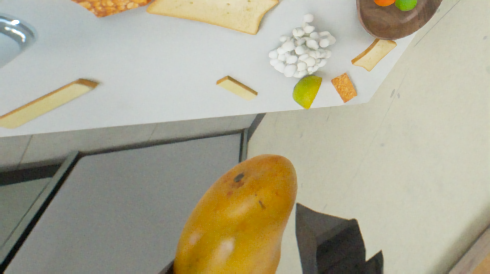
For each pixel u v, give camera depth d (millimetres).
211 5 270
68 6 210
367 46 515
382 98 625
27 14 198
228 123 1167
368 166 571
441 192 425
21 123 226
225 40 314
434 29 586
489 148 396
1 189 667
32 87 223
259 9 308
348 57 494
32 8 198
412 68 589
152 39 263
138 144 943
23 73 215
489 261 329
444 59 530
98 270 640
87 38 229
